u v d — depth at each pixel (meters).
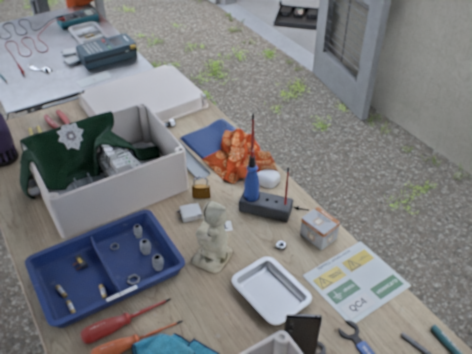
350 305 1.128
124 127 1.510
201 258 1.213
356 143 2.854
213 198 1.387
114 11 4.190
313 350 1.006
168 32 3.897
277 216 1.311
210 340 1.070
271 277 1.185
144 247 1.217
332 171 2.680
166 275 1.150
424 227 2.379
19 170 1.484
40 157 1.379
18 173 1.474
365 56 2.787
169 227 1.310
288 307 1.124
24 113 3.111
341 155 2.777
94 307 1.086
